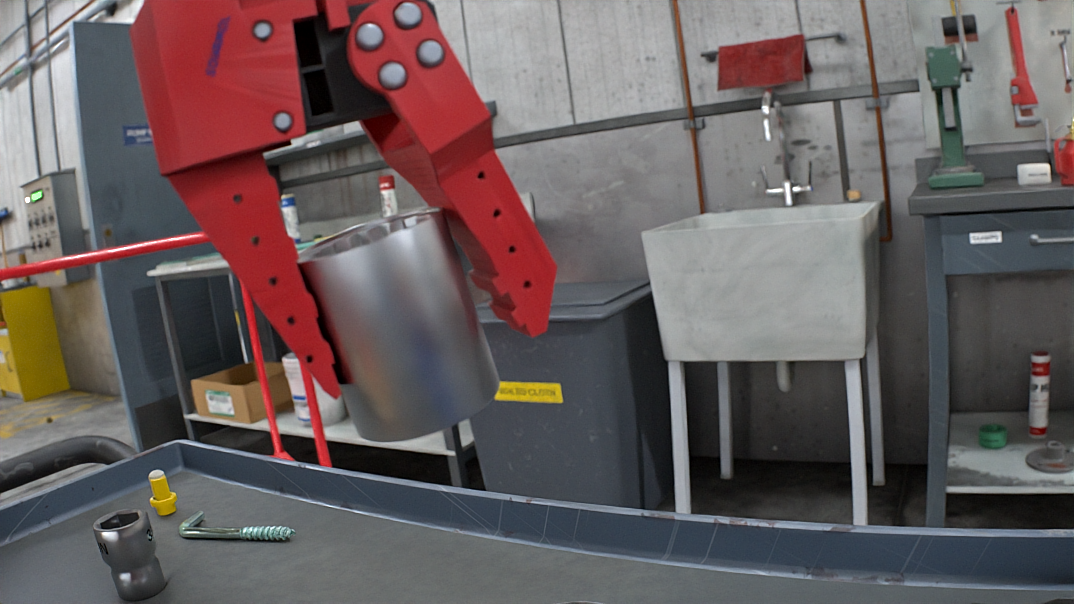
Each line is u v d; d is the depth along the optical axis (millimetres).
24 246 5192
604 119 2492
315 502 403
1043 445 1687
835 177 2150
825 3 2052
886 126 2041
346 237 190
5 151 5159
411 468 2811
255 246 156
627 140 2467
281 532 352
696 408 2530
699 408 2524
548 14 2516
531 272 187
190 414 3064
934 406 1576
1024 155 1830
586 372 1913
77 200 4491
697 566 288
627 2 2365
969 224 1456
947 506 1865
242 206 153
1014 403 1984
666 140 2399
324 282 163
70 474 3051
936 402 1572
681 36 2269
